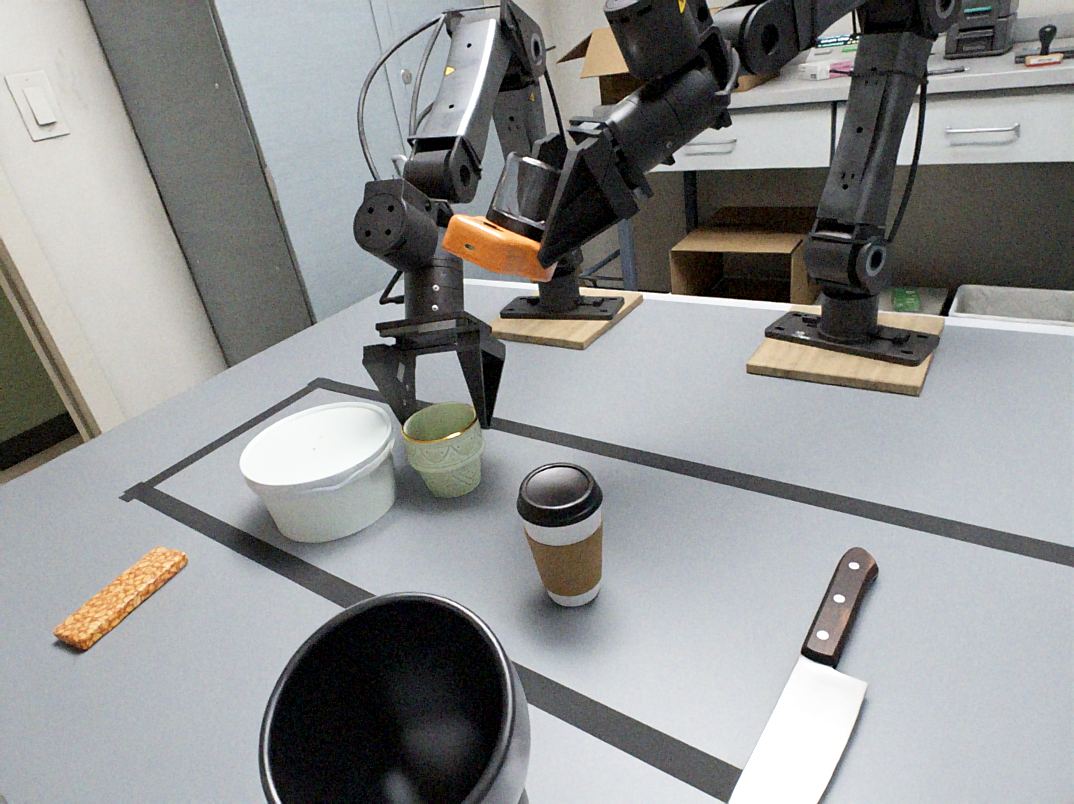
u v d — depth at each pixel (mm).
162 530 745
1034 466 611
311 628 578
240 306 1527
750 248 1985
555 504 503
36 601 669
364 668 288
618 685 481
